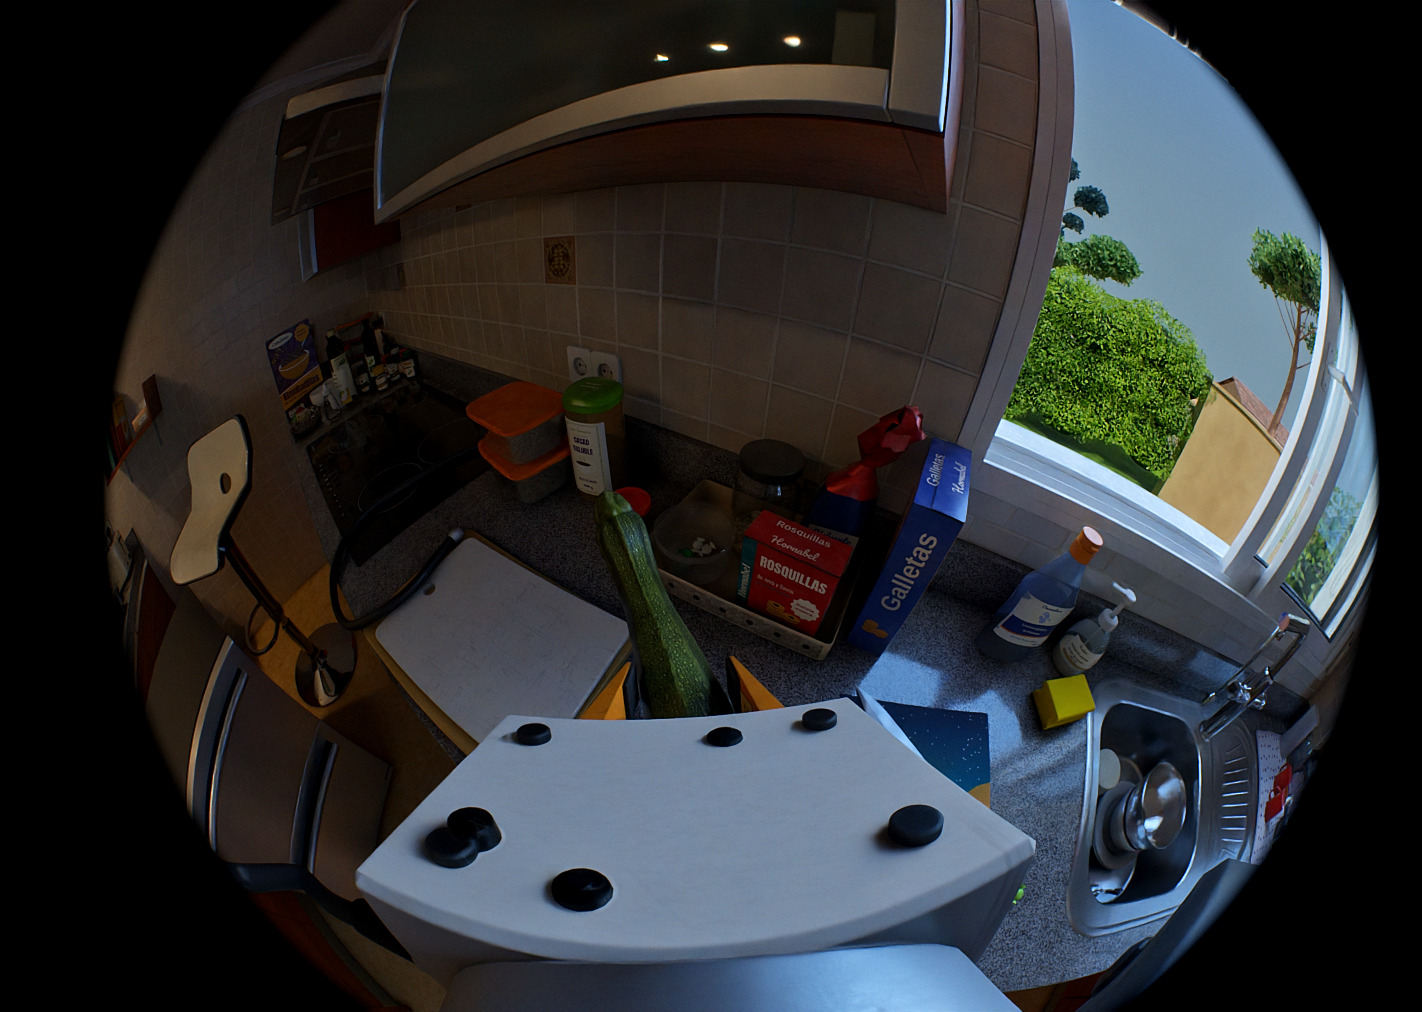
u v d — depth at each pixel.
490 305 0.774
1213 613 0.324
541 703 0.382
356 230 0.648
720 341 0.572
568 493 0.704
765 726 0.062
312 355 0.862
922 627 0.540
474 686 0.378
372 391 1.030
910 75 0.076
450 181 0.192
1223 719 0.234
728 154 0.224
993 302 0.368
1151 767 0.361
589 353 0.692
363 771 0.593
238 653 0.277
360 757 0.604
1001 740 0.390
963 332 0.406
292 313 0.815
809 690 0.458
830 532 0.531
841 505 0.510
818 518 0.535
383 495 0.605
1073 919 0.143
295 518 1.120
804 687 0.461
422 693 0.356
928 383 0.462
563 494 0.701
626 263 0.564
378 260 0.975
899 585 0.419
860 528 0.520
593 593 0.542
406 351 1.045
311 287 0.858
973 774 0.357
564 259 0.610
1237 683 0.219
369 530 0.551
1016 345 0.376
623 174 0.340
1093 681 0.441
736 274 0.501
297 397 0.857
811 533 0.456
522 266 0.664
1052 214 0.269
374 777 0.631
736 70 0.098
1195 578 0.335
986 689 0.454
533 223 0.592
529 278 0.673
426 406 0.933
